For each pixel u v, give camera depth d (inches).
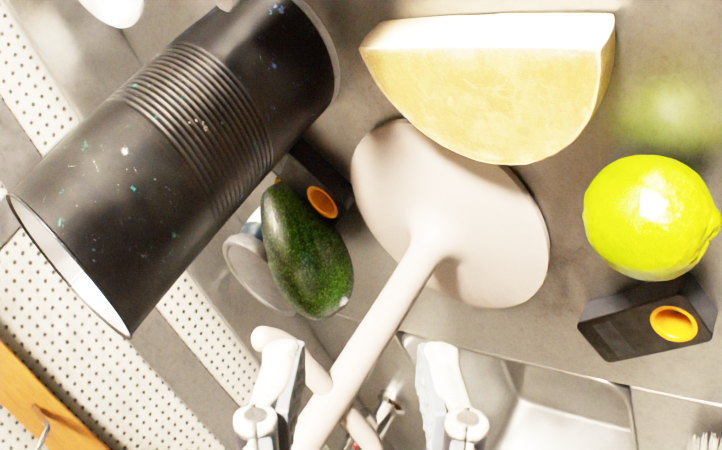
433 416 5.84
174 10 16.84
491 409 28.83
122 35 19.75
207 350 24.23
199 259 23.00
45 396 18.08
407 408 27.46
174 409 23.12
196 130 11.36
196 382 23.71
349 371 12.89
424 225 14.92
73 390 19.76
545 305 15.66
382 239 17.87
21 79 17.62
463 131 11.69
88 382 20.22
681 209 8.88
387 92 12.32
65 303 19.45
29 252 18.34
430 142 13.67
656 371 14.50
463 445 5.31
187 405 23.42
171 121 11.12
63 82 18.26
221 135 11.71
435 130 12.22
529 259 14.26
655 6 8.48
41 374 18.80
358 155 15.81
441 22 11.14
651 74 9.35
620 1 8.83
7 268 17.75
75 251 9.65
